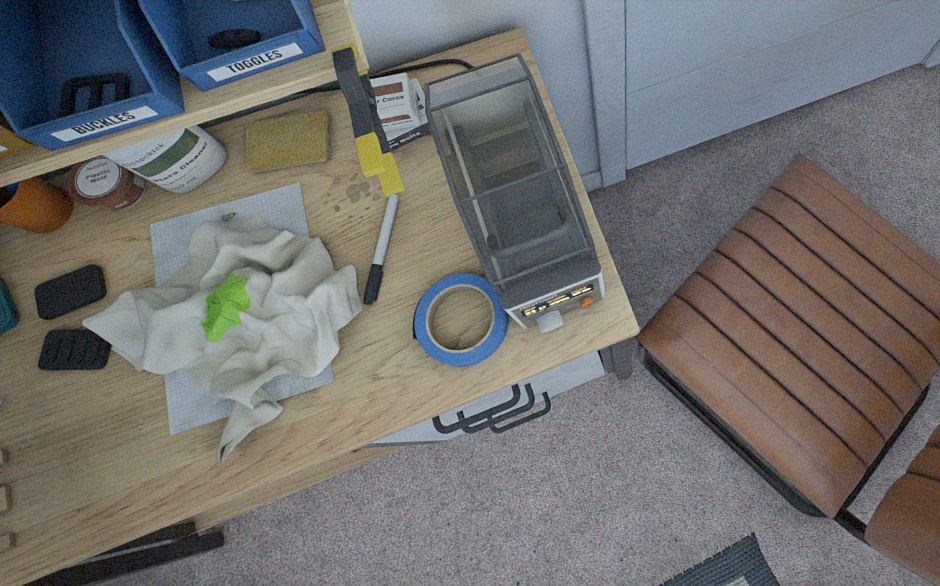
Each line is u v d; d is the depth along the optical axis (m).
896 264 1.217
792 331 1.171
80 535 0.750
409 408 0.807
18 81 0.552
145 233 0.866
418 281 0.858
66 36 0.599
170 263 0.853
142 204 0.878
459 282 0.836
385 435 0.807
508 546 1.467
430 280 0.859
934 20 1.655
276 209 0.881
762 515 1.506
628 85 1.333
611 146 1.520
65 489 0.765
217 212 0.877
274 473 0.778
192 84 0.593
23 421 0.787
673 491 1.516
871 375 1.153
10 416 0.788
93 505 0.761
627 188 1.752
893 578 1.474
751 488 1.524
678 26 1.203
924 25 1.659
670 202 1.743
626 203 1.738
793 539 1.493
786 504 1.516
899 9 1.513
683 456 1.541
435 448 1.527
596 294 0.805
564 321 0.848
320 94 0.940
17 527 0.750
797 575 1.469
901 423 1.553
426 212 0.889
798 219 1.238
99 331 0.767
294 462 0.783
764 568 1.469
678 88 1.435
